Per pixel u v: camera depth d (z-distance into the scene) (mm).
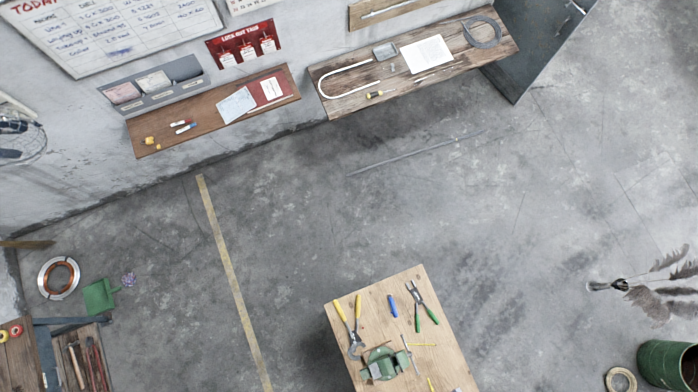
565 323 3001
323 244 3176
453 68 2612
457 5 2639
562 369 2914
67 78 1937
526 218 3219
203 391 2894
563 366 2920
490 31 2687
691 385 2729
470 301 3050
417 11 2536
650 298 2170
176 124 2372
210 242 3186
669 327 2984
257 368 2934
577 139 3399
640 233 3178
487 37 2674
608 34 3679
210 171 3346
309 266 3130
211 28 1995
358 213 3241
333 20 2312
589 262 3121
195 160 3201
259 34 2178
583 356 2937
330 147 3395
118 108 2226
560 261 3125
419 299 2218
